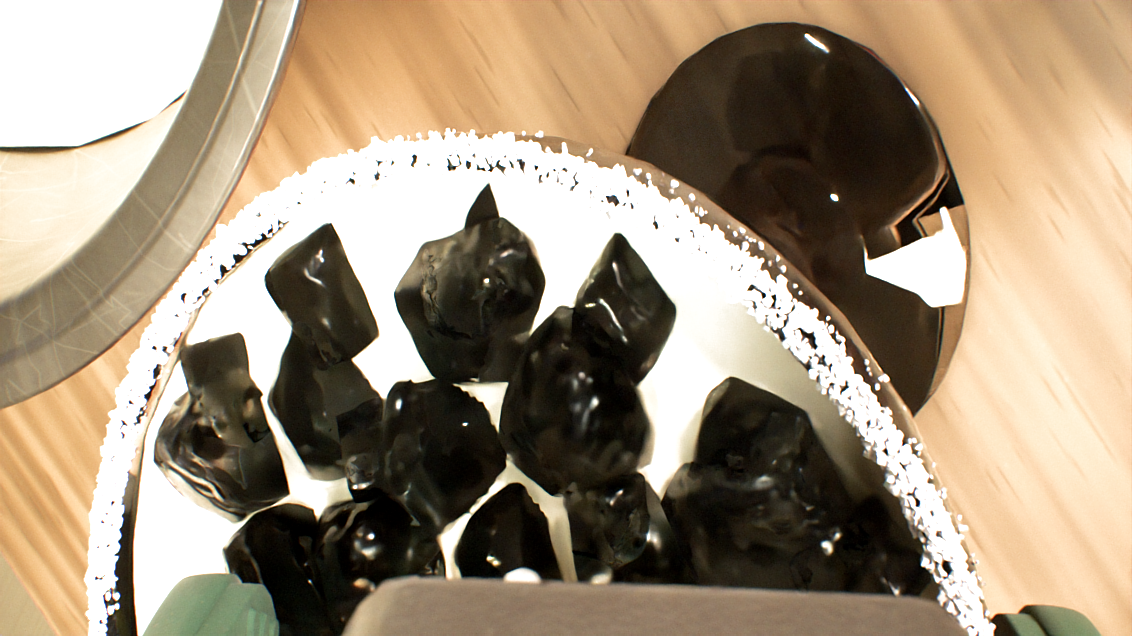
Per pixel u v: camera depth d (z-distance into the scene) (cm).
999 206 28.5
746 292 12.9
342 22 32.9
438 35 32.1
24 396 25.8
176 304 15.4
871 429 12.8
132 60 29.9
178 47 29.4
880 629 6.2
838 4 28.6
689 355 14.0
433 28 32.1
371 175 14.1
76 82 30.5
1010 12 27.4
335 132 33.8
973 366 29.5
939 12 27.9
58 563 41.2
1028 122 27.8
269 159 34.7
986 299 29.0
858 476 13.7
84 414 39.3
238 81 22.2
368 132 33.5
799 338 12.8
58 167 30.7
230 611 14.7
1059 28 27.2
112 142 30.4
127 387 16.0
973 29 27.7
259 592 15.5
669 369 14.2
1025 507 29.9
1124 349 28.3
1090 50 27.1
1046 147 27.8
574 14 30.7
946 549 12.9
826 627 6.2
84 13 30.0
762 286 12.9
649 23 30.2
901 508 13.6
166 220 23.5
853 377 12.9
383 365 15.4
